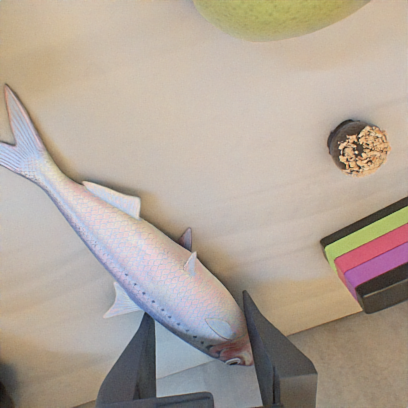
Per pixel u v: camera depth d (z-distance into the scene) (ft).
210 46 0.523
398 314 1.021
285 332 1.019
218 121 0.595
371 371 0.914
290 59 0.561
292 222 0.770
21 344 0.805
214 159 0.636
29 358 0.839
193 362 1.004
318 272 0.891
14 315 0.748
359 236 0.777
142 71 0.522
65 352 0.855
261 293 0.890
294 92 0.595
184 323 0.722
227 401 0.933
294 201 0.736
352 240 0.778
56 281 0.719
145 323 0.728
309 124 0.637
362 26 0.555
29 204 0.607
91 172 0.598
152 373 0.719
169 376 1.023
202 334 0.741
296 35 0.376
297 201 0.738
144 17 0.483
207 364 1.027
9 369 0.846
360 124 0.607
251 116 0.603
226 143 0.622
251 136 0.625
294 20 0.336
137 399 0.589
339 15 0.346
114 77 0.519
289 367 0.593
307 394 0.593
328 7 0.324
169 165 0.623
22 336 0.790
